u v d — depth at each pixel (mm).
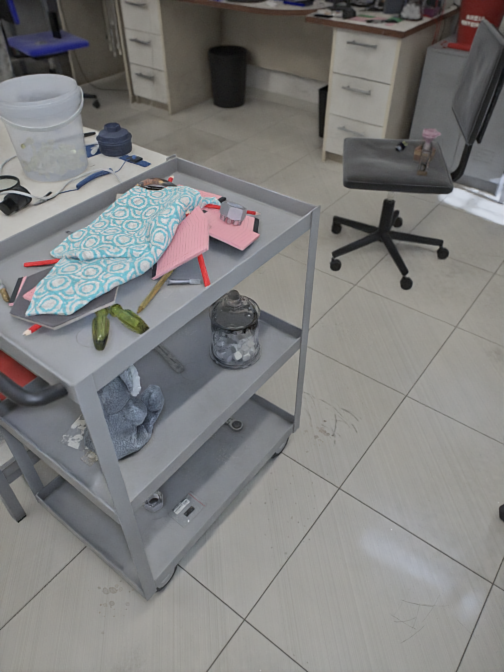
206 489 1393
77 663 1206
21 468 1263
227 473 1429
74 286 855
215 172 1189
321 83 3653
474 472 1582
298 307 2162
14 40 3520
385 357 1946
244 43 3765
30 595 1317
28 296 861
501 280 2301
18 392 694
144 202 1060
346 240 2540
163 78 3621
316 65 3521
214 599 1311
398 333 2044
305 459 1615
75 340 823
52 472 1580
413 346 1990
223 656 1217
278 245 997
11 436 1194
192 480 1413
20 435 1062
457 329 2062
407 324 2084
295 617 1280
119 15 3560
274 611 1290
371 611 1290
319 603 1304
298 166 3148
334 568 1368
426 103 2804
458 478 1567
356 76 2782
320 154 3275
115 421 1022
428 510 1490
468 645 1235
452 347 1986
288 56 3611
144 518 1332
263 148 3341
